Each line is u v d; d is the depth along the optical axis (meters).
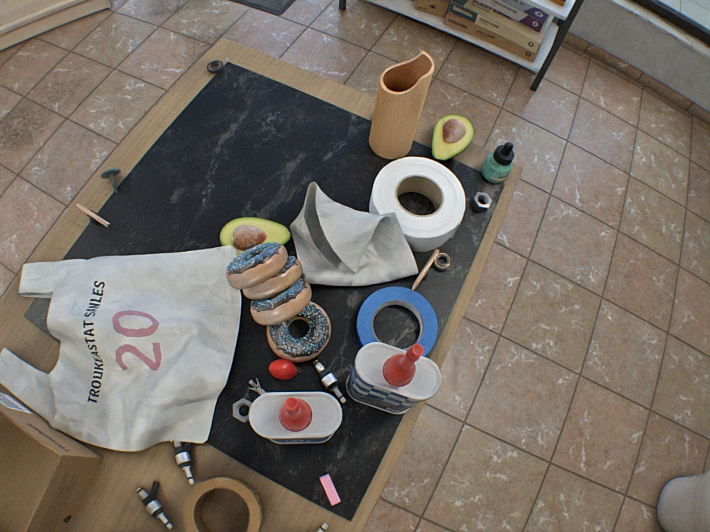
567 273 1.751
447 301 0.763
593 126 2.082
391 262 0.758
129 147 0.838
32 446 0.609
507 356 1.602
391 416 0.683
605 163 1.995
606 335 1.660
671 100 2.234
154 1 2.214
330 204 0.760
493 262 1.744
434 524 1.362
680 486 1.333
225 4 2.223
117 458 0.623
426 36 2.221
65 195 1.717
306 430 0.512
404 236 0.747
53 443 0.527
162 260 0.745
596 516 1.389
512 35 1.980
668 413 1.549
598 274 1.761
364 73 2.078
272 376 0.693
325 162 0.852
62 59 2.018
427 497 1.395
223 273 0.722
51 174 1.750
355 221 0.739
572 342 1.640
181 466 0.613
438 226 0.754
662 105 2.216
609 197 1.919
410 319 0.746
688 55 1.978
